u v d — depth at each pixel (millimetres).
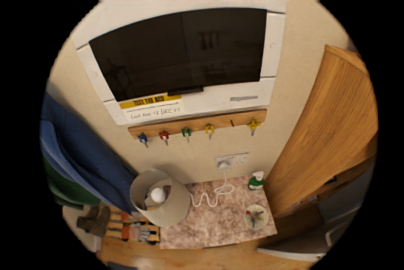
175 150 497
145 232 818
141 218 911
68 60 207
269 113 412
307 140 407
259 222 549
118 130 392
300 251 408
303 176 439
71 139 273
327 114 305
